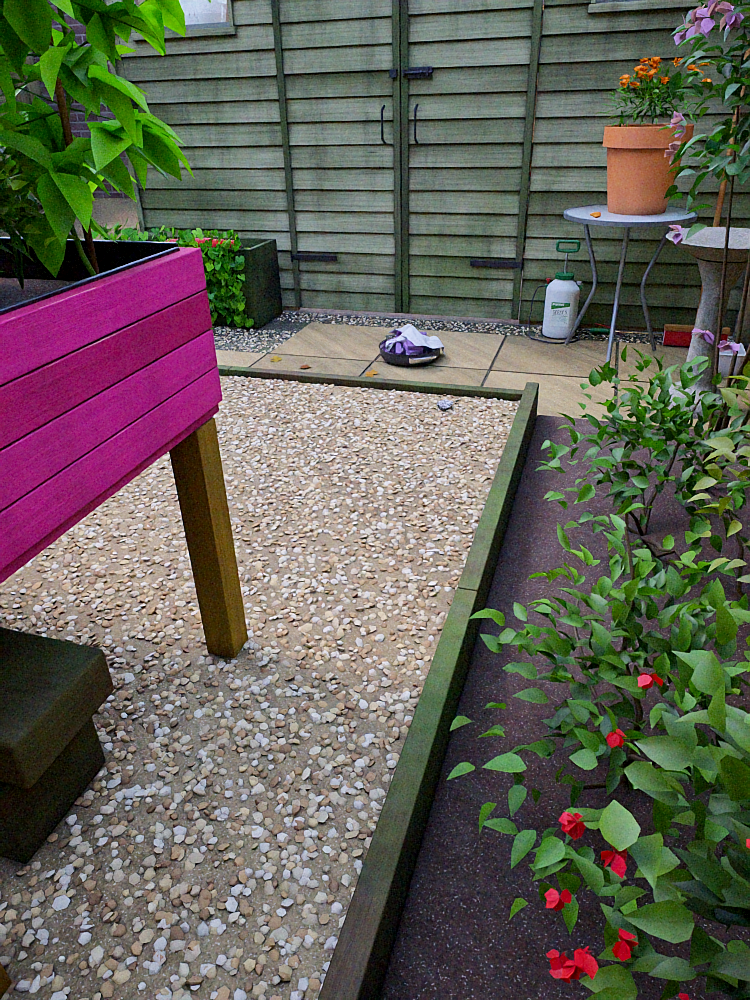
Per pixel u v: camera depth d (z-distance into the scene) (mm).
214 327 4312
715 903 675
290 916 1072
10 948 1042
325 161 4051
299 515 2096
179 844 1181
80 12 982
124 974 1004
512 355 3695
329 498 2182
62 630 1672
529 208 3855
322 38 3748
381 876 1031
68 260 1268
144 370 1102
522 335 4011
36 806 1153
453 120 3760
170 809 1236
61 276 1290
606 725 1153
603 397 3156
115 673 1541
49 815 1187
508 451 2243
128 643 1625
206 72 4014
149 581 1826
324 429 2648
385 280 4295
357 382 3009
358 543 1962
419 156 3891
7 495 867
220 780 1290
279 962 1015
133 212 6420
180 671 1541
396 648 1586
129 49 1095
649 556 1441
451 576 1818
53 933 1059
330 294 4444
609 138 3117
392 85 3758
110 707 1454
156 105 4200
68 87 857
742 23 1833
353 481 2282
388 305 4360
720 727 601
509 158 3761
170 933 1051
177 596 1772
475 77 3628
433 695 1339
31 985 996
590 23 3378
